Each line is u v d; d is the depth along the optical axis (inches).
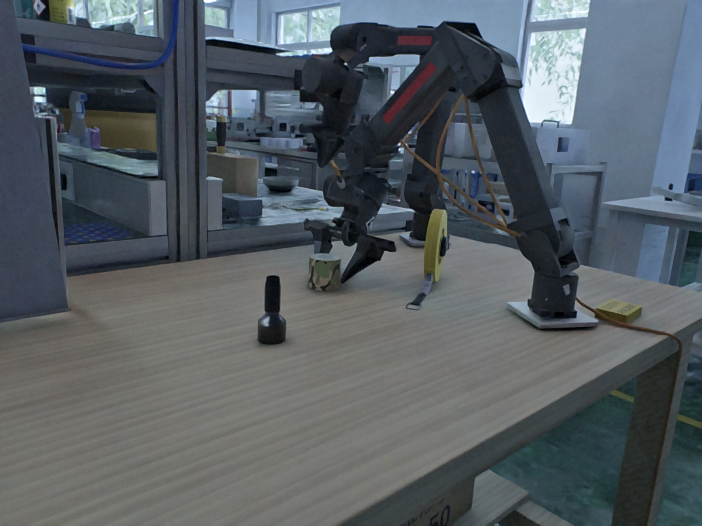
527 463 71.72
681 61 116.50
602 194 128.04
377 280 39.08
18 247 27.61
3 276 27.04
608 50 123.47
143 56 38.18
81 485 16.48
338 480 17.32
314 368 24.88
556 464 71.90
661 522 62.47
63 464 17.38
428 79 34.68
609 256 97.67
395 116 36.57
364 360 26.00
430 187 48.74
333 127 43.70
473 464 19.81
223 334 28.08
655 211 90.36
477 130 117.32
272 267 40.83
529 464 71.53
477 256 47.99
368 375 24.50
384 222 57.47
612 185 126.21
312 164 147.67
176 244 42.63
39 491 16.14
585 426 81.56
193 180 42.47
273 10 393.07
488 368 25.93
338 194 35.68
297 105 185.36
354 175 40.14
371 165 39.13
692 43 118.30
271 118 170.33
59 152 56.35
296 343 27.49
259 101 199.17
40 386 22.01
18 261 27.53
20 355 24.57
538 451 74.52
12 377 22.60
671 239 117.36
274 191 68.93
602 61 124.64
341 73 40.93
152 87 39.09
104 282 35.20
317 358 25.92
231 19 389.76
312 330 29.27
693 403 90.70
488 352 27.76
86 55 36.30
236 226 46.57
